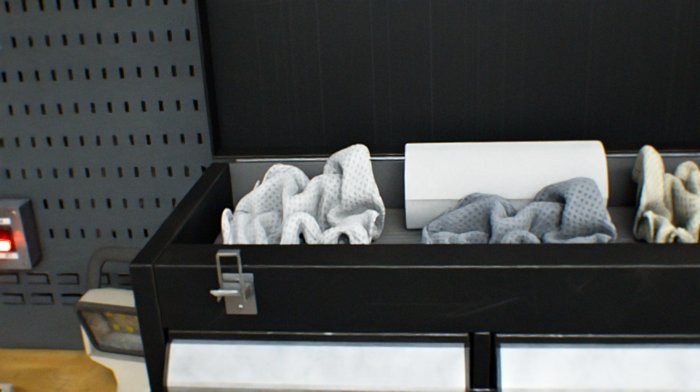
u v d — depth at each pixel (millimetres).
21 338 1285
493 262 618
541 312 624
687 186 748
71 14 1072
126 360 1013
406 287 627
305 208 766
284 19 862
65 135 1141
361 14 851
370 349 643
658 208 743
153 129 1123
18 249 1173
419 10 843
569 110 867
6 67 1111
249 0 858
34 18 1080
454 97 875
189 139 1124
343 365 642
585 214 699
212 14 867
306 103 895
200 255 657
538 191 745
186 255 659
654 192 734
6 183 1181
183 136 1208
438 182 774
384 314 639
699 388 605
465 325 635
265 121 908
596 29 831
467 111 879
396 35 856
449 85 870
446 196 772
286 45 872
